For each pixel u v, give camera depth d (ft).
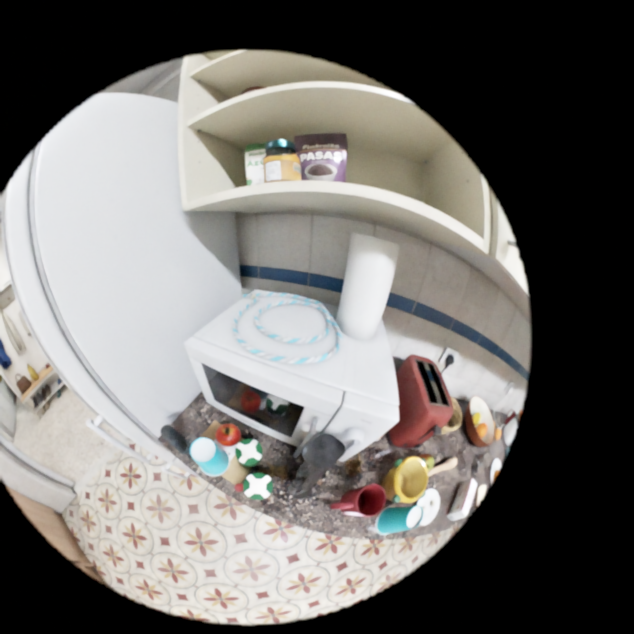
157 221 0.922
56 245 0.389
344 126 0.387
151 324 1.179
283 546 1.595
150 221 0.876
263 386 0.966
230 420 1.568
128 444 3.593
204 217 1.280
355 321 1.046
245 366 0.984
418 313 1.205
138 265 0.936
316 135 0.520
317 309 1.503
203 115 0.407
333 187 0.491
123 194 0.609
